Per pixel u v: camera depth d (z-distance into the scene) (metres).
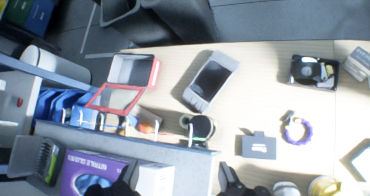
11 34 2.310
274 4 1.603
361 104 0.535
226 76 0.680
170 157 0.377
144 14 1.044
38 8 2.262
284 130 0.606
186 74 0.785
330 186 0.408
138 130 0.796
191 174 0.354
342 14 1.373
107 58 2.218
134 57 0.862
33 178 0.528
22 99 0.690
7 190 0.437
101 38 2.343
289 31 1.508
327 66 0.591
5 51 2.346
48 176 0.472
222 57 0.703
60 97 0.996
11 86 0.763
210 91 0.690
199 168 0.351
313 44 0.626
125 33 1.149
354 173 0.504
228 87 0.707
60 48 2.632
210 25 1.353
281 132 0.608
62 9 2.920
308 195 0.528
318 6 1.457
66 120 0.997
